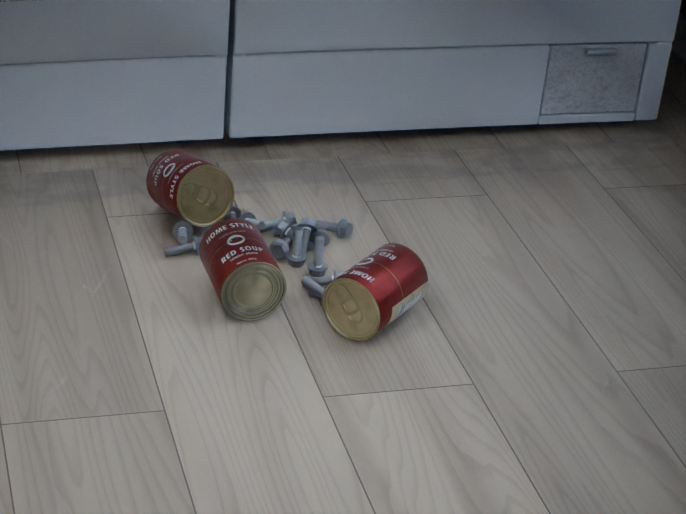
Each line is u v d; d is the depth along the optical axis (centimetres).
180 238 196.1
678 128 238.0
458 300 191.4
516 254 201.8
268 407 170.5
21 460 160.5
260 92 218.4
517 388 175.9
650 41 226.8
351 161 222.1
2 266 193.0
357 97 222.1
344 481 160.2
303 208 209.4
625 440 168.5
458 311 189.2
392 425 168.8
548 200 215.1
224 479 159.5
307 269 195.9
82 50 208.8
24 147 215.5
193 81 215.2
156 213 206.3
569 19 221.6
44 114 213.2
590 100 230.7
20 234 199.9
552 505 158.4
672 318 190.4
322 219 207.1
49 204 207.1
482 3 217.3
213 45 212.5
